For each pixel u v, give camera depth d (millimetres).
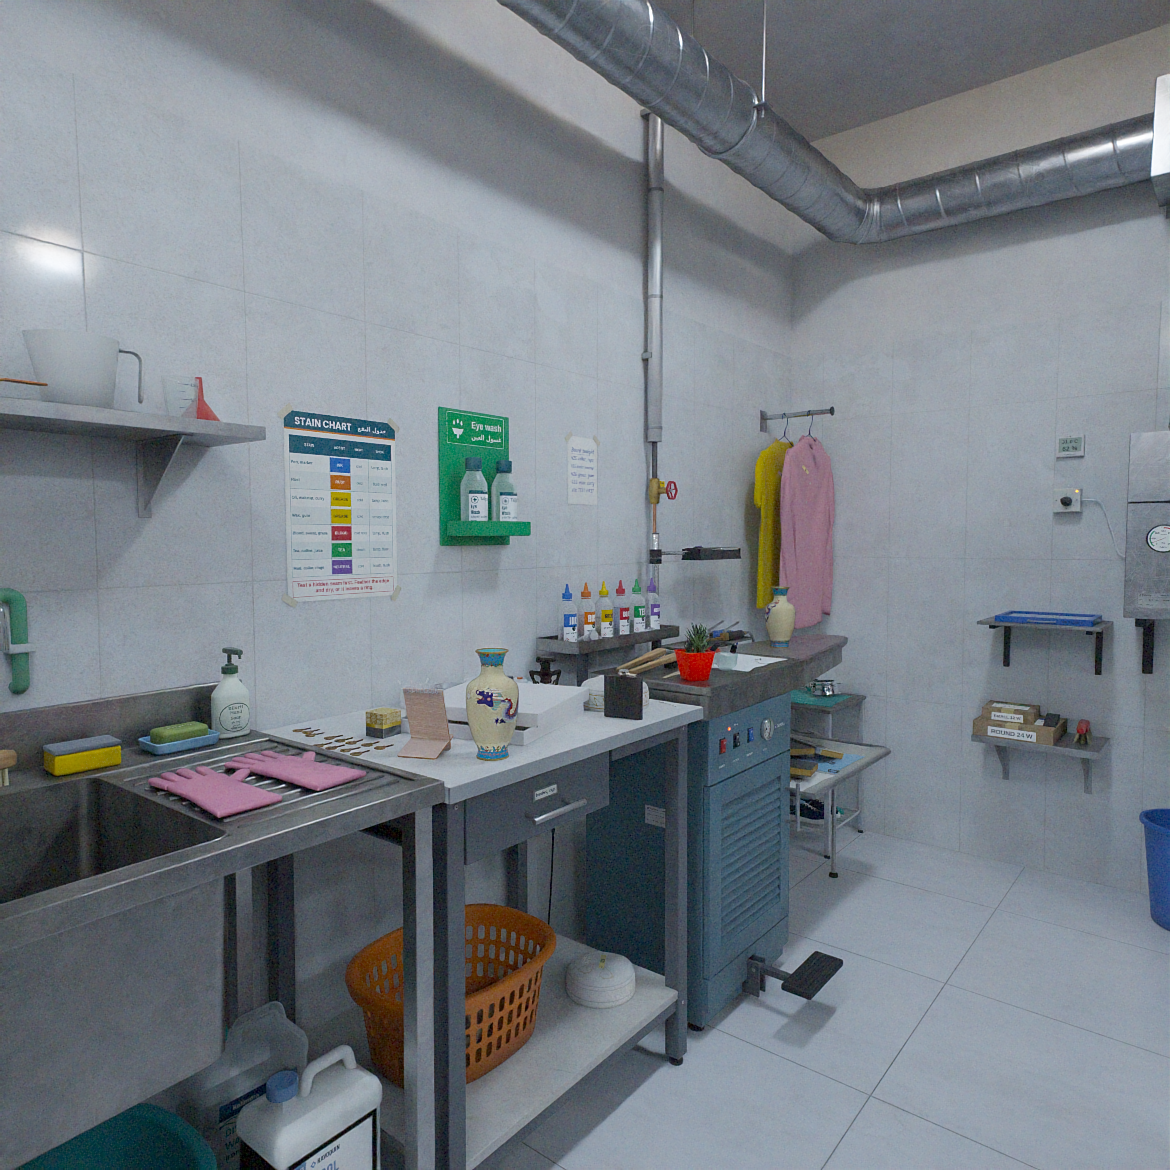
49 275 1448
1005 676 3264
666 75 2174
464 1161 1468
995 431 3247
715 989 2152
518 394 2369
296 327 1815
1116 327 2992
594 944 2352
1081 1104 1918
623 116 2726
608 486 2717
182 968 1060
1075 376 3075
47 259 1445
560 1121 1849
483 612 2288
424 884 1335
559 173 2488
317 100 1850
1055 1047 2124
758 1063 2048
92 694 1520
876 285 3516
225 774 1402
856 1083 1977
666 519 2996
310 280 1839
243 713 1640
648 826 2215
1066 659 3132
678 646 2948
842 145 3582
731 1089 1953
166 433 1454
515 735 1640
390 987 1872
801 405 3736
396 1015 1603
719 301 3254
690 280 3082
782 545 3283
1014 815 3269
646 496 2891
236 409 1714
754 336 3491
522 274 2366
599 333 2652
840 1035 2162
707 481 3214
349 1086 1334
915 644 3471
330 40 1872
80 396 1356
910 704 3495
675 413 3019
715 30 2865
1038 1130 1834
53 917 905
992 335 3240
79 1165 1312
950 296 3336
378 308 1982
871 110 3406
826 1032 2175
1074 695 3122
